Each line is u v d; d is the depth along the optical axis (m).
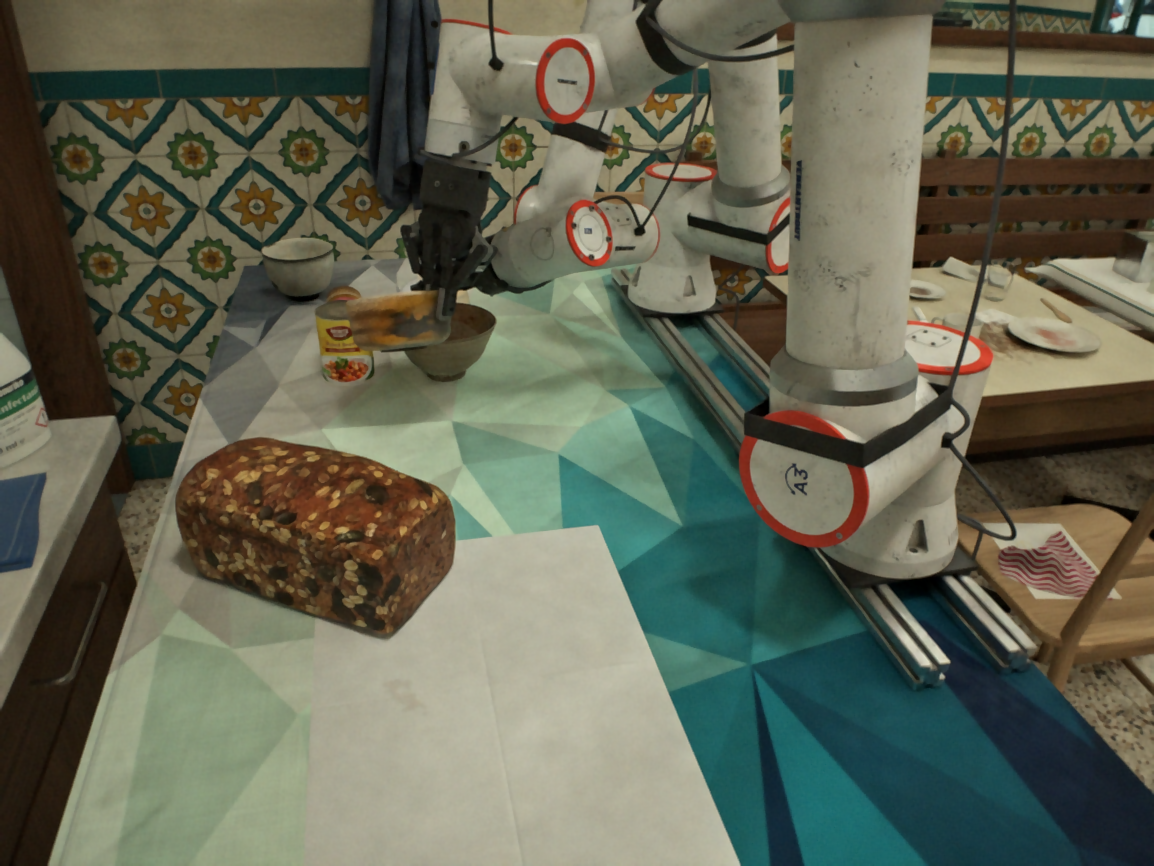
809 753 0.679
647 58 0.839
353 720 0.693
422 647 0.769
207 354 2.456
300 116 2.200
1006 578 1.590
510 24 2.204
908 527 0.801
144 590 0.822
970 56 2.525
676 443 1.102
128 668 0.733
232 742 0.670
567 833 0.610
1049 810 0.636
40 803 0.856
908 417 0.660
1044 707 0.726
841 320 0.624
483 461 1.049
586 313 1.482
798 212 0.620
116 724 0.680
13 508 0.907
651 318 1.390
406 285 1.399
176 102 2.116
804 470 0.672
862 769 0.666
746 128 1.150
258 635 0.775
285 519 0.751
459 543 0.904
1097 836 0.617
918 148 0.587
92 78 2.046
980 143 2.677
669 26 0.804
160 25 2.025
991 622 0.775
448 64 0.888
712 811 0.630
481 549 0.896
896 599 0.799
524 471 1.032
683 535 0.929
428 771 0.653
